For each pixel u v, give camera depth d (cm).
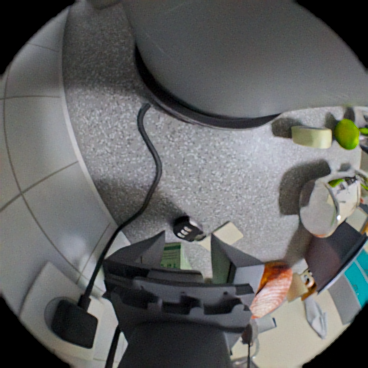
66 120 11.7
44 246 6.6
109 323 8.5
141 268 6.3
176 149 14.6
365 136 7.6
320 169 15.6
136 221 18.7
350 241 11.3
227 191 16.9
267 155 14.9
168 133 13.9
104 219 16.9
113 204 17.5
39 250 5.8
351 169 14.2
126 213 18.1
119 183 16.2
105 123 13.0
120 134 13.7
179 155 14.9
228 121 11.8
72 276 8.2
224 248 9.8
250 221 19.1
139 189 16.6
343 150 13.8
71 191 12.1
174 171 15.7
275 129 13.5
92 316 5.5
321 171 15.8
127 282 5.5
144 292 5.1
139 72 9.2
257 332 54.8
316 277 18.9
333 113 11.2
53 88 8.3
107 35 7.5
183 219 17.5
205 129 13.8
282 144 14.3
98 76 10.3
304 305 73.4
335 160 14.8
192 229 17.7
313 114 12.0
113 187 16.4
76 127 12.8
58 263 7.3
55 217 9.0
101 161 14.9
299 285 26.0
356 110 8.0
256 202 17.7
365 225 24.8
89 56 8.6
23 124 5.2
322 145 9.0
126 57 9.7
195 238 20.2
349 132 8.4
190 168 15.6
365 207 9.4
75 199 12.5
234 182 16.4
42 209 7.6
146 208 17.7
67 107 11.4
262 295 18.1
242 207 18.0
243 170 15.8
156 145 14.4
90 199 15.1
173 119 13.3
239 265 6.9
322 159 14.9
